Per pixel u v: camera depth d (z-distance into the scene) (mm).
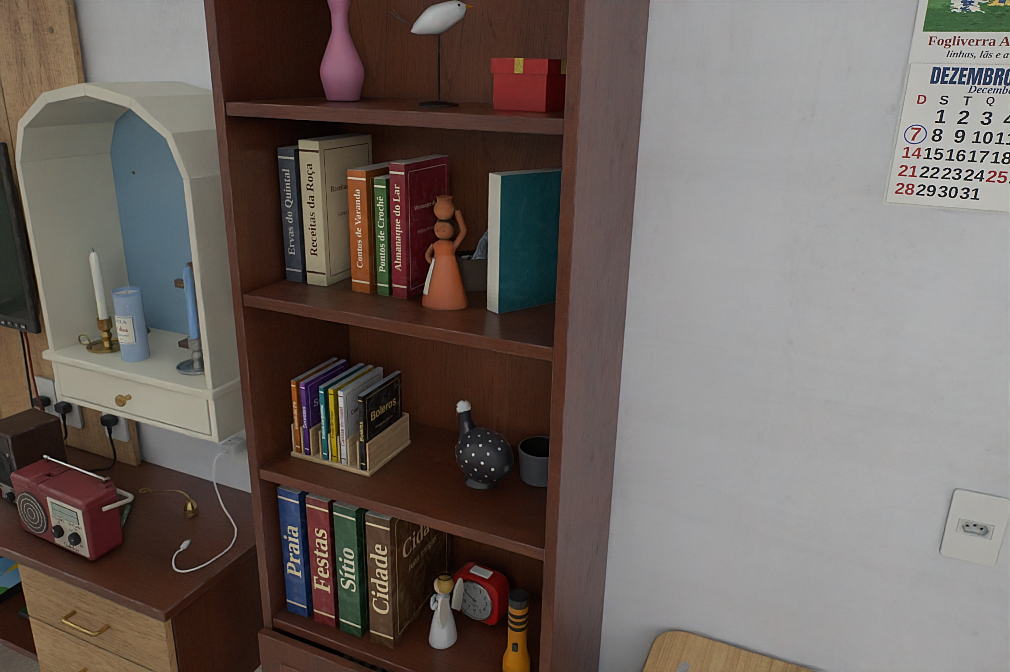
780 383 1234
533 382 1398
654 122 1199
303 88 1308
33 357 1991
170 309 1759
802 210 1145
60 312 1645
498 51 1247
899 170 1073
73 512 1539
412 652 1380
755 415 1266
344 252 1332
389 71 1339
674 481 1363
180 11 1520
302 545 1408
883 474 1207
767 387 1244
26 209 1550
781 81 1107
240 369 1296
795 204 1147
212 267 1424
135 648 1517
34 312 1783
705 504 1350
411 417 1540
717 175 1182
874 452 1203
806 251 1160
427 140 1347
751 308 1219
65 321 1659
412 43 1306
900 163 1070
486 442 1268
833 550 1277
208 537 1664
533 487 1311
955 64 1011
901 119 1055
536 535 1178
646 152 1217
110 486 1580
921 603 1241
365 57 1351
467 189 1342
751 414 1269
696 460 1333
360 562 1366
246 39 1173
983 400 1117
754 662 1346
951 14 998
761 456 1282
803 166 1128
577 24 899
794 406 1235
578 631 1329
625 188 1169
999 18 979
